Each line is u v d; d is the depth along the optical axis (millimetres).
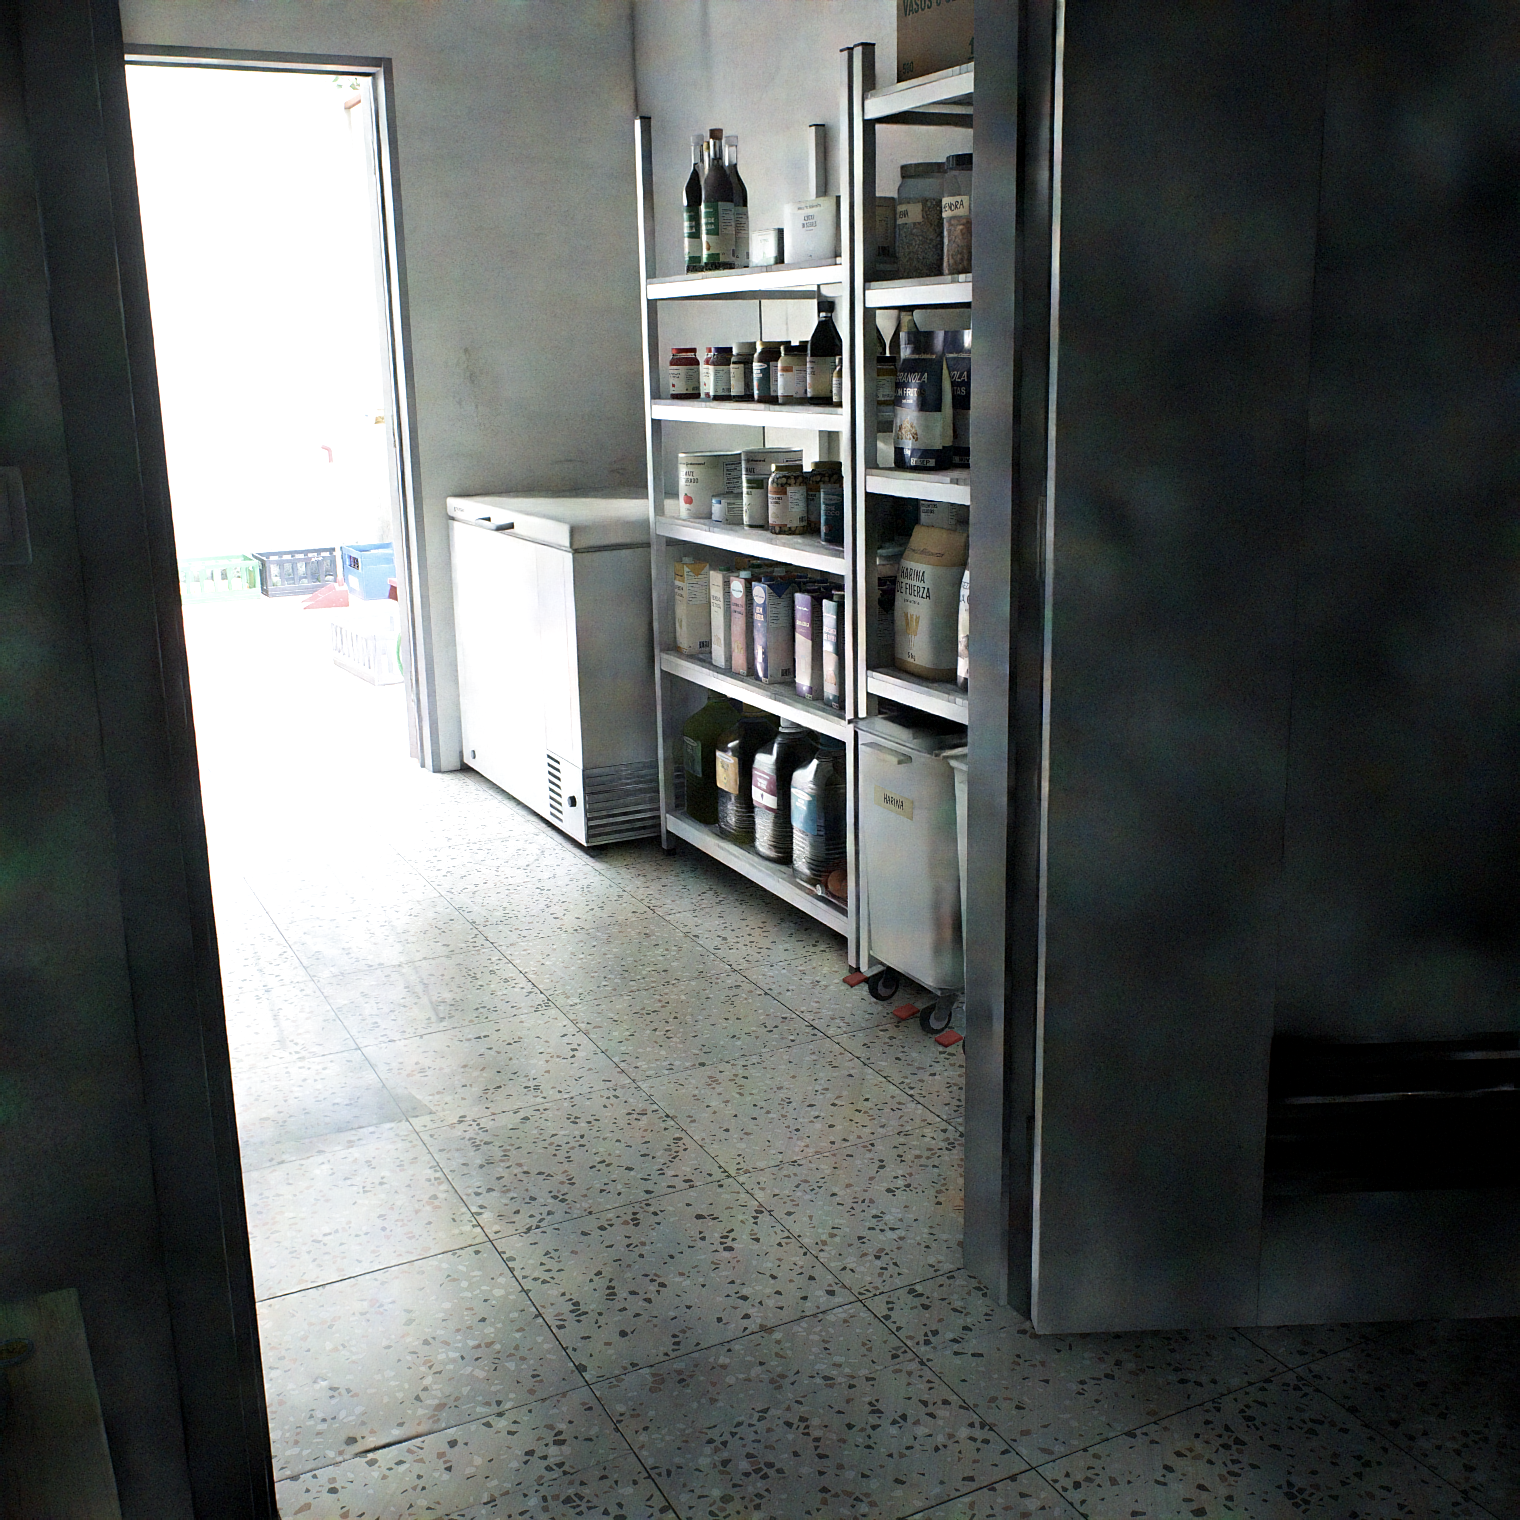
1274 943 2058
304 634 7865
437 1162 2704
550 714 4411
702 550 4271
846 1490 1907
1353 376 1896
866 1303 2277
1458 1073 2116
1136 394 1893
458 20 4781
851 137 3059
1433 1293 2182
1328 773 2008
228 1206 1690
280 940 3746
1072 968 2057
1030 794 2065
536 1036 3189
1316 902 2047
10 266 1431
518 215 4973
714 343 4796
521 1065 3061
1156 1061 2090
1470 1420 2004
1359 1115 2124
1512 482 1931
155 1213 1659
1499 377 1901
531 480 5159
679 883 4080
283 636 7817
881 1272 2353
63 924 1562
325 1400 2093
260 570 9194
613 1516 1873
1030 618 2018
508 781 4820
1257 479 1920
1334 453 1916
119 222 1461
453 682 5178
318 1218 2535
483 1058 3095
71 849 1552
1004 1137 2202
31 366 1454
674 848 4300
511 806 4805
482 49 4828
